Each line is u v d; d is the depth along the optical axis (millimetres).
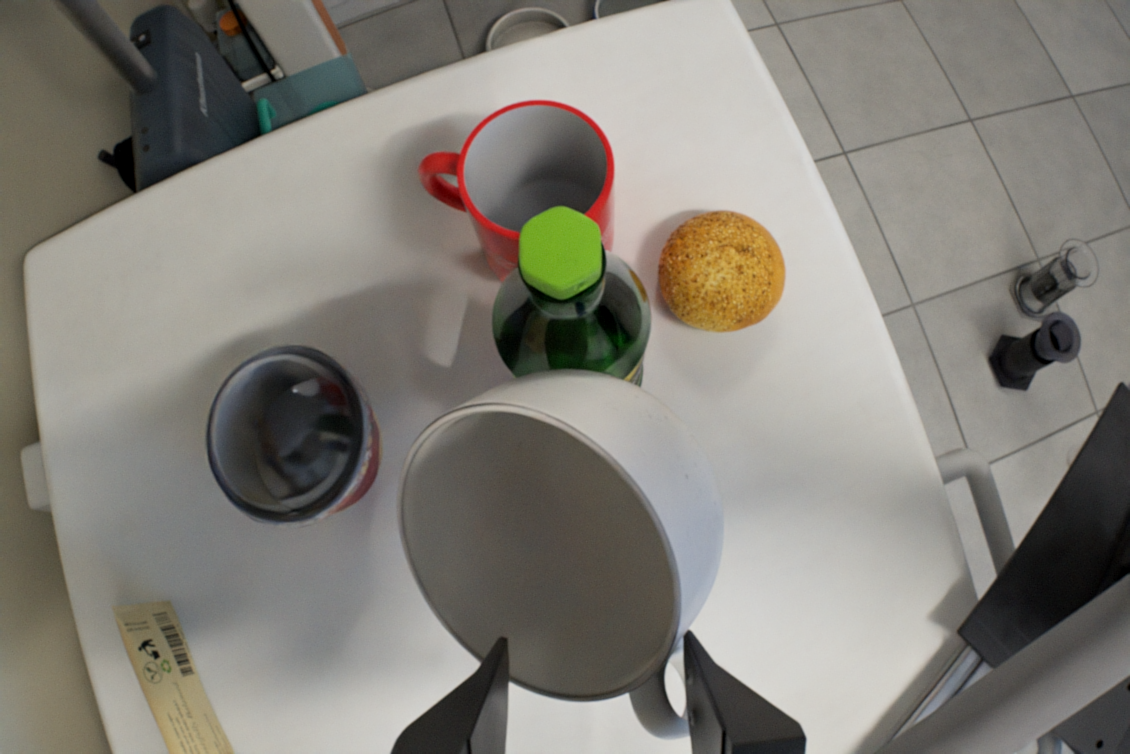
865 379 465
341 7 1476
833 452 458
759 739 194
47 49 789
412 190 508
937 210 1361
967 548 1244
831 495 453
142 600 469
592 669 274
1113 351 1285
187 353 498
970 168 1373
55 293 516
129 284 512
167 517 478
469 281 493
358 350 489
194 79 687
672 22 520
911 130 1395
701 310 453
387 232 503
